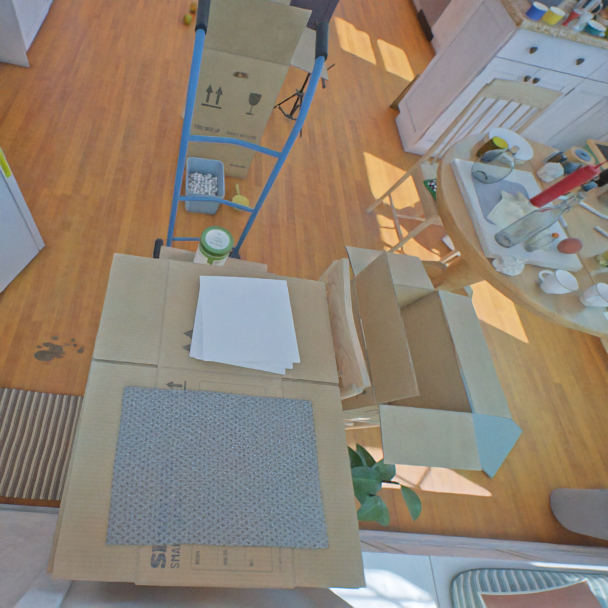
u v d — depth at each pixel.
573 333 2.061
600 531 1.409
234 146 1.971
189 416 0.687
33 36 2.307
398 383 0.764
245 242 1.970
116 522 0.590
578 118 2.185
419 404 1.044
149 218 1.937
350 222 2.174
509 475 1.610
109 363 0.708
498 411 0.896
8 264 1.540
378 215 2.243
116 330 0.741
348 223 2.168
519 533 1.502
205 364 0.739
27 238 1.573
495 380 0.944
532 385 1.851
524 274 1.127
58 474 1.320
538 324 2.048
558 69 1.937
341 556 0.621
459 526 1.475
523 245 1.156
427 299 1.061
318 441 0.706
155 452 0.648
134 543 0.581
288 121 2.531
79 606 0.546
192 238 1.468
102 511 0.593
